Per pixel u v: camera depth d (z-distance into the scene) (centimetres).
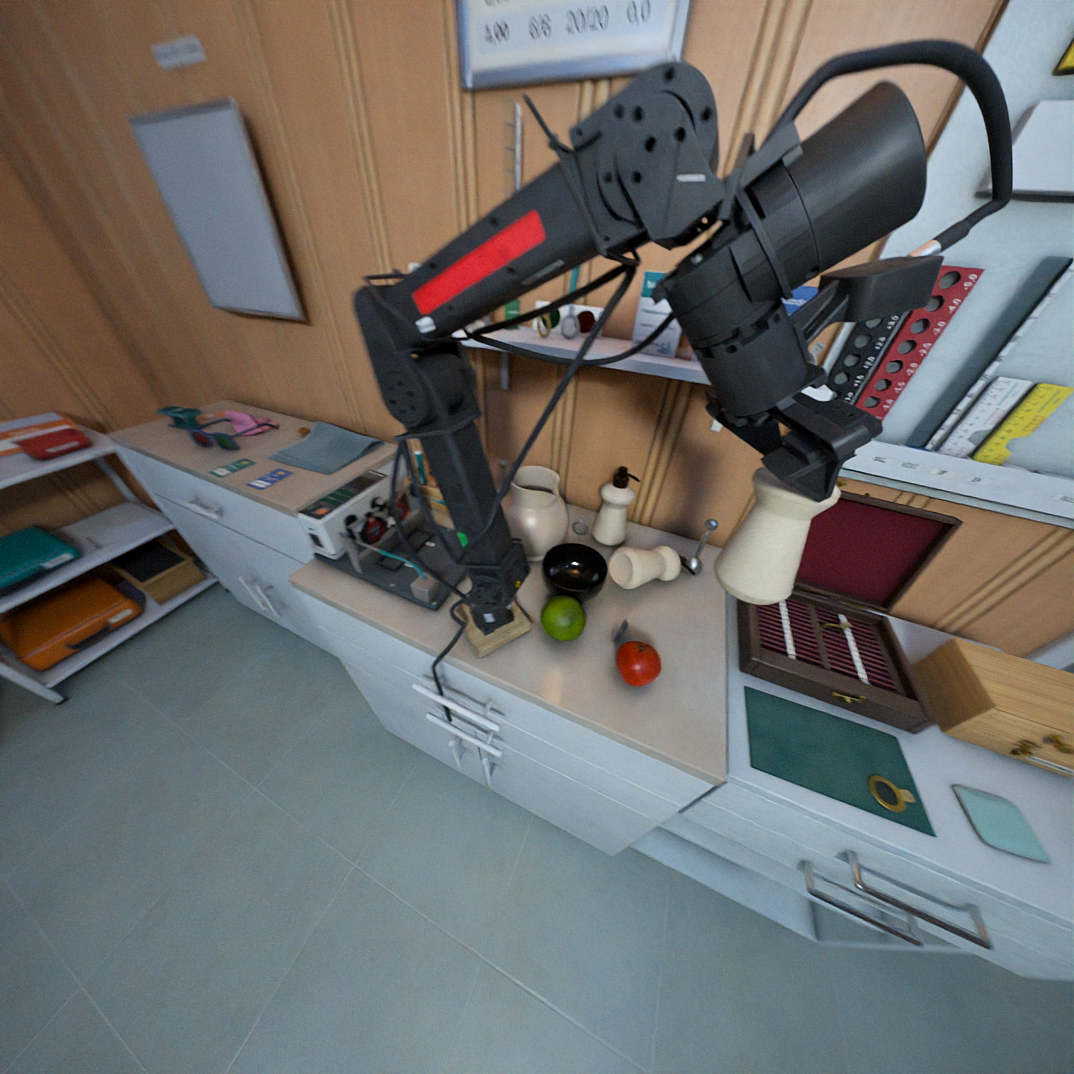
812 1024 69.5
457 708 52.5
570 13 40.2
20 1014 63.9
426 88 50.1
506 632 52.1
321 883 82.8
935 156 35.3
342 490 63.2
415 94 51.1
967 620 62.7
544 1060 64.9
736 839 52.1
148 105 68.9
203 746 104.4
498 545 42.2
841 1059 66.1
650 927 80.3
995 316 40.0
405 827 92.9
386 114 54.0
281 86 57.4
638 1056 65.8
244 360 104.7
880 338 44.6
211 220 73.9
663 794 49.2
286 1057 63.1
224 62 58.6
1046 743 40.9
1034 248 36.0
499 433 81.8
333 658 131.2
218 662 126.4
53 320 108.2
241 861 84.7
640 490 75.8
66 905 76.0
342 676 125.9
